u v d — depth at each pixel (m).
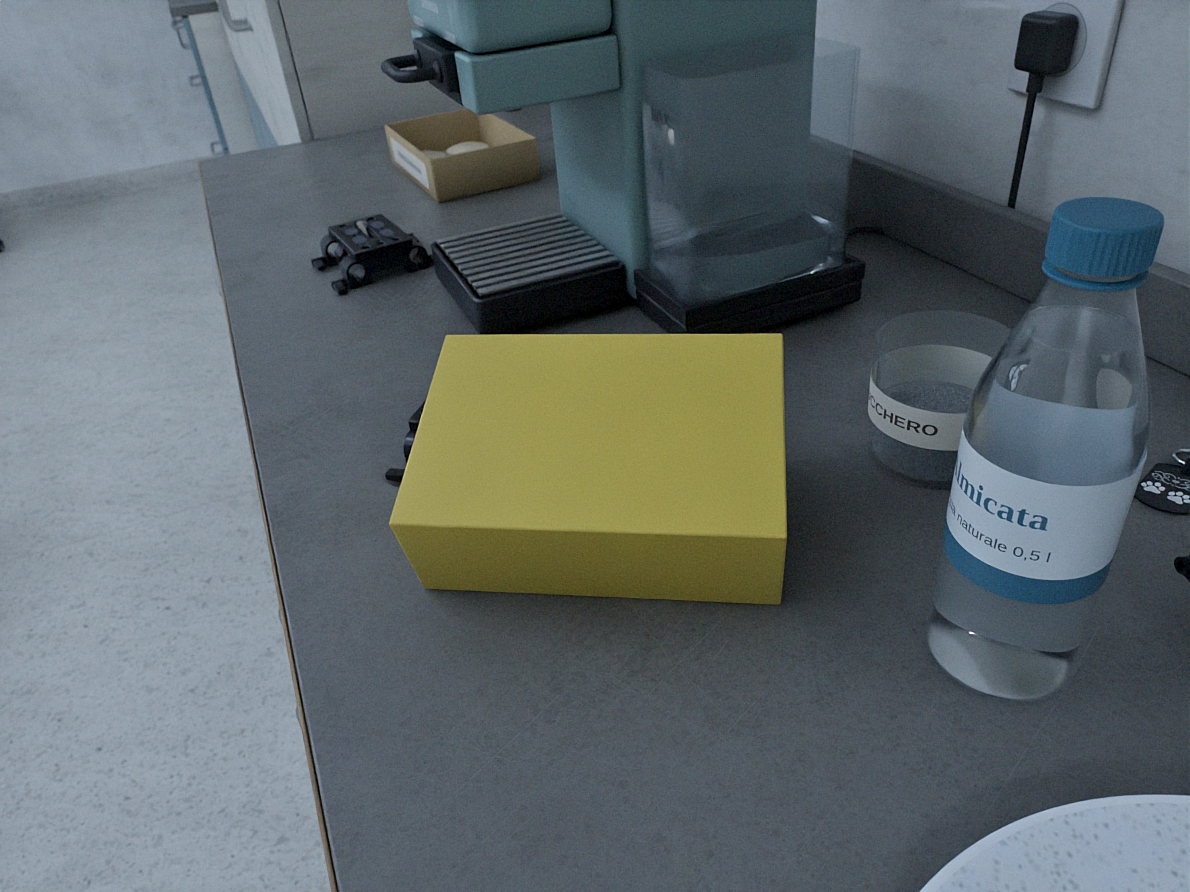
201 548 1.972
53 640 1.766
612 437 0.446
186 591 1.857
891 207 0.817
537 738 0.393
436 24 0.636
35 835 1.402
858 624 0.434
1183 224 0.614
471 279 0.715
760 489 0.416
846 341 0.671
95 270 3.474
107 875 1.335
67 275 3.452
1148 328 0.610
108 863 1.352
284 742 1.514
